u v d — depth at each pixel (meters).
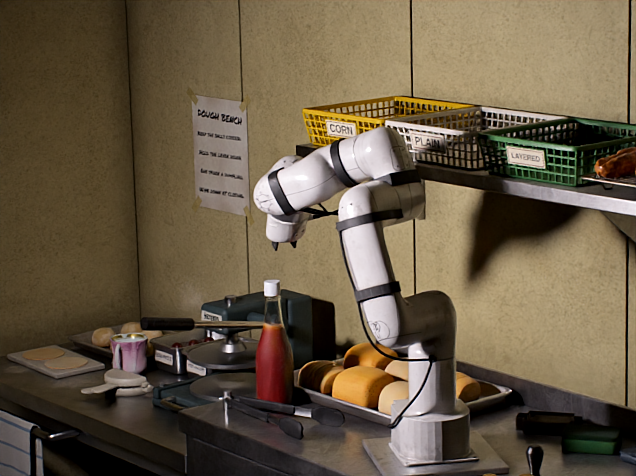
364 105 3.667
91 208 4.470
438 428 3.101
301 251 4.061
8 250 4.342
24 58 4.297
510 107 3.493
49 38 4.332
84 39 4.391
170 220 4.444
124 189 4.522
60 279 4.443
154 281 4.538
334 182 3.164
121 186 4.515
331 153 3.159
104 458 4.598
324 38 3.891
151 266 4.539
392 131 3.117
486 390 3.515
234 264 4.265
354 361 3.620
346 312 3.970
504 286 3.578
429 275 3.743
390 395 3.381
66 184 4.416
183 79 4.314
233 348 3.846
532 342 3.541
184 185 4.376
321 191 3.157
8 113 4.291
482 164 3.275
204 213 4.329
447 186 3.662
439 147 3.282
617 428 3.218
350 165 3.138
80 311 4.492
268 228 3.326
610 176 2.991
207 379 3.928
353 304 3.947
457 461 3.118
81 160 4.433
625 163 2.996
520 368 3.577
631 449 3.154
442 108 3.640
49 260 4.416
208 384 3.891
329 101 3.909
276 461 3.263
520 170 3.204
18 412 4.152
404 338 3.026
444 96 3.630
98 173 4.468
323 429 3.356
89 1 4.386
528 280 3.524
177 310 4.478
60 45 4.353
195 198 4.349
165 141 4.411
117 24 4.443
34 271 4.394
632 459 3.126
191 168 4.343
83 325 4.503
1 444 4.064
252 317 3.815
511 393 3.493
